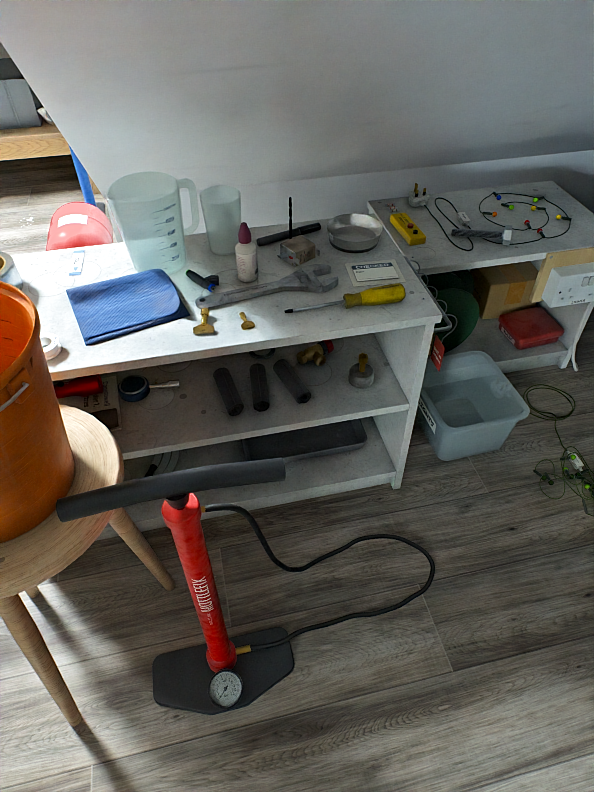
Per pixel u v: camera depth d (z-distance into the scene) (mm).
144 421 1045
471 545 1181
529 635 1049
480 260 1225
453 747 920
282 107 1047
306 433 1303
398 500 1260
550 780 888
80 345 867
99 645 1035
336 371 1142
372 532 1203
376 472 1228
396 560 1156
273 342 882
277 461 648
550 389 1511
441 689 983
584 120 1401
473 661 1016
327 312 927
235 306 939
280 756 911
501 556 1163
